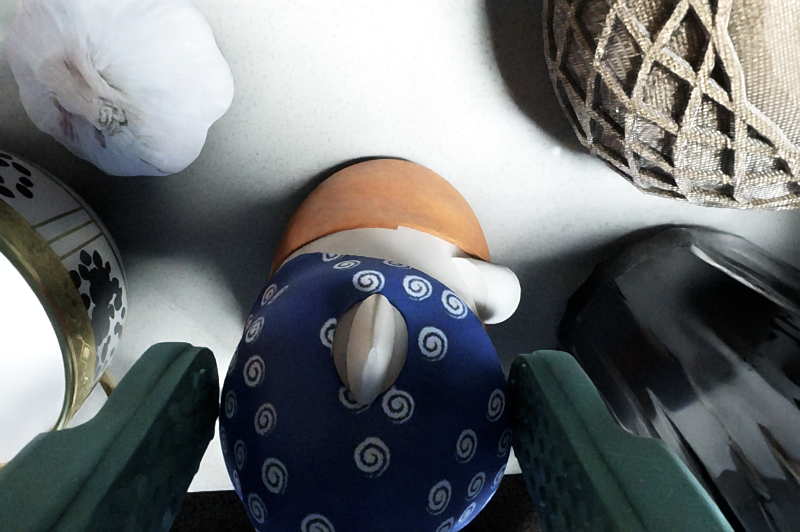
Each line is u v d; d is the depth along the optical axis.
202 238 0.160
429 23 0.133
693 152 0.088
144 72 0.103
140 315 0.173
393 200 0.118
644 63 0.081
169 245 0.161
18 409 0.150
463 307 0.084
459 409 0.080
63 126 0.108
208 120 0.122
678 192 0.102
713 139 0.083
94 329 0.123
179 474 0.075
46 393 0.154
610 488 0.059
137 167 0.118
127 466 0.059
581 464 0.063
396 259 0.097
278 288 0.096
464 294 0.104
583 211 0.156
